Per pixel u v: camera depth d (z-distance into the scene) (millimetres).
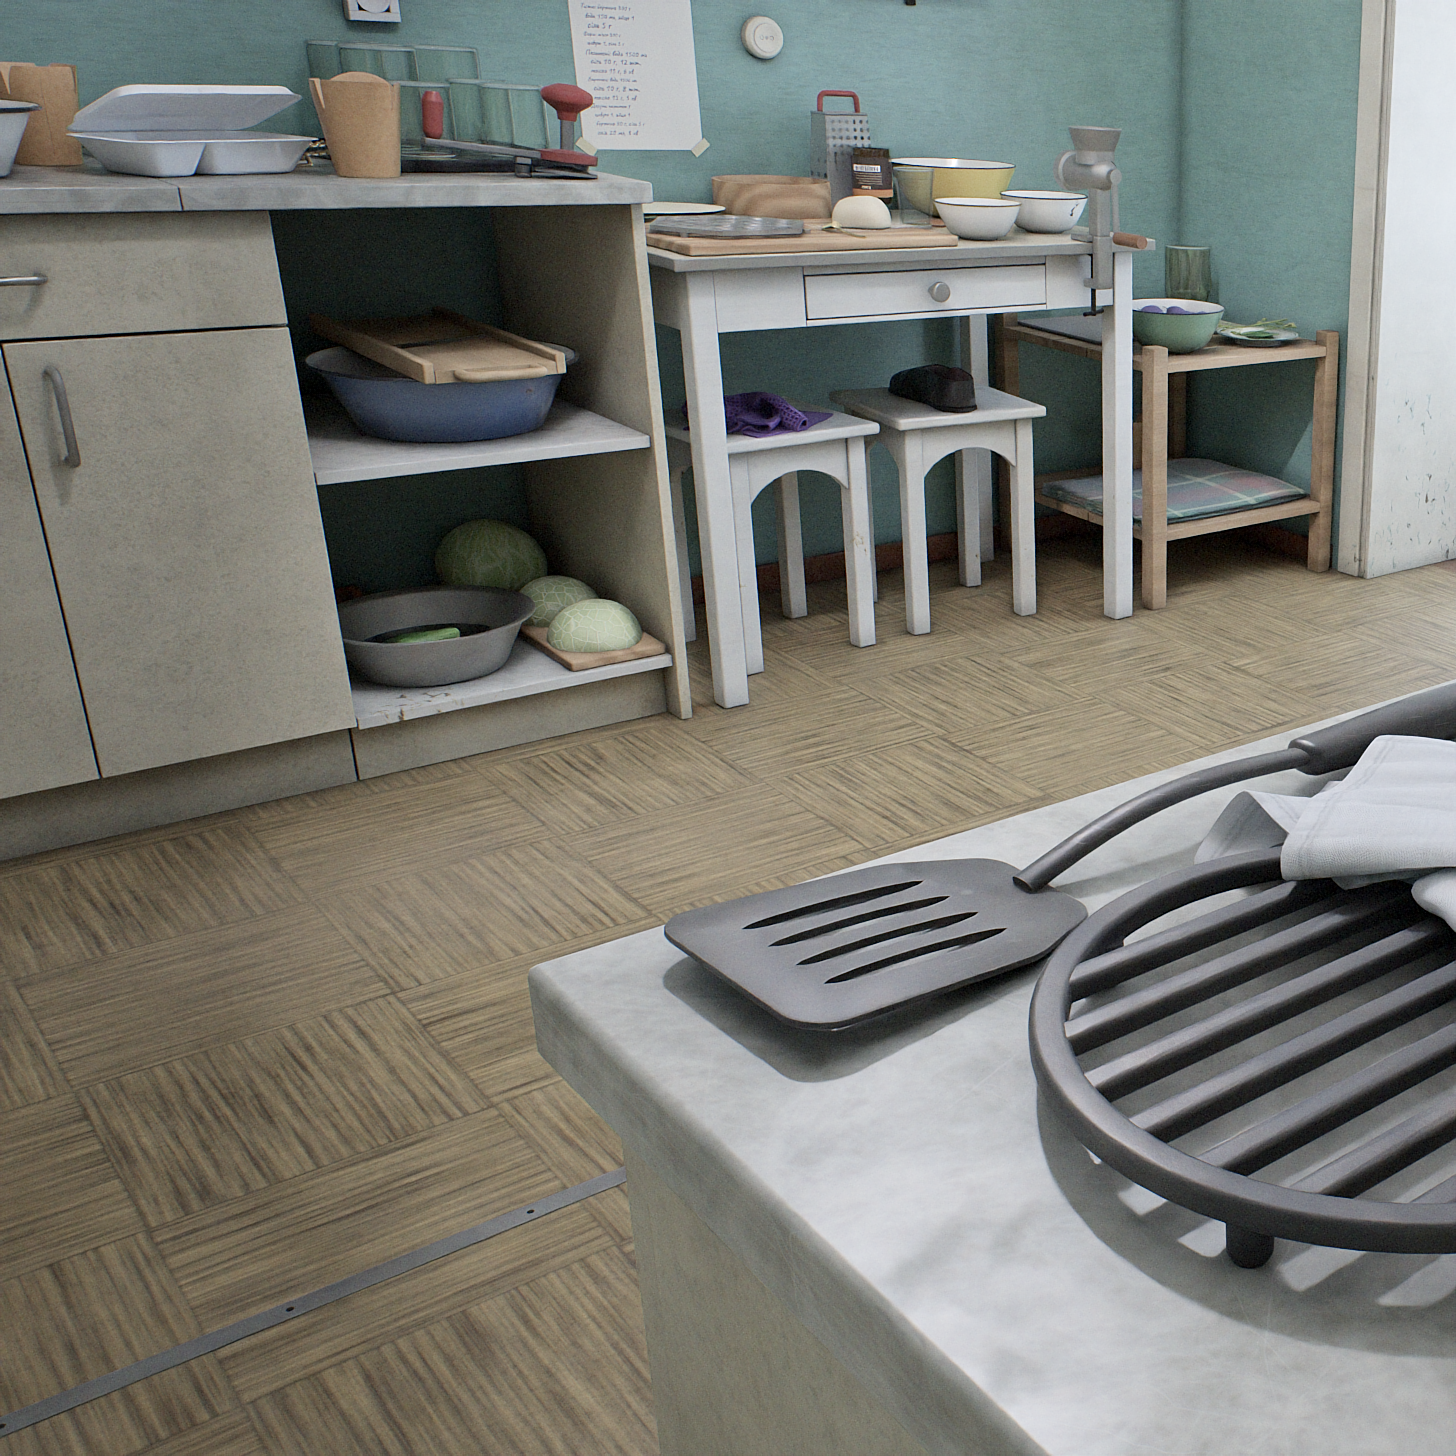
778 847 2381
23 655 2130
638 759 2633
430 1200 1641
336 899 2173
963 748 2747
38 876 2184
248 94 2230
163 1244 1562
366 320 2725
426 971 2025
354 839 2330
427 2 2737
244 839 2311
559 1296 1529
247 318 2201
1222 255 3858
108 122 2210
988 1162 381
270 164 2277
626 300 2585
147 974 1984
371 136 2293
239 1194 1633
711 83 3092
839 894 479
